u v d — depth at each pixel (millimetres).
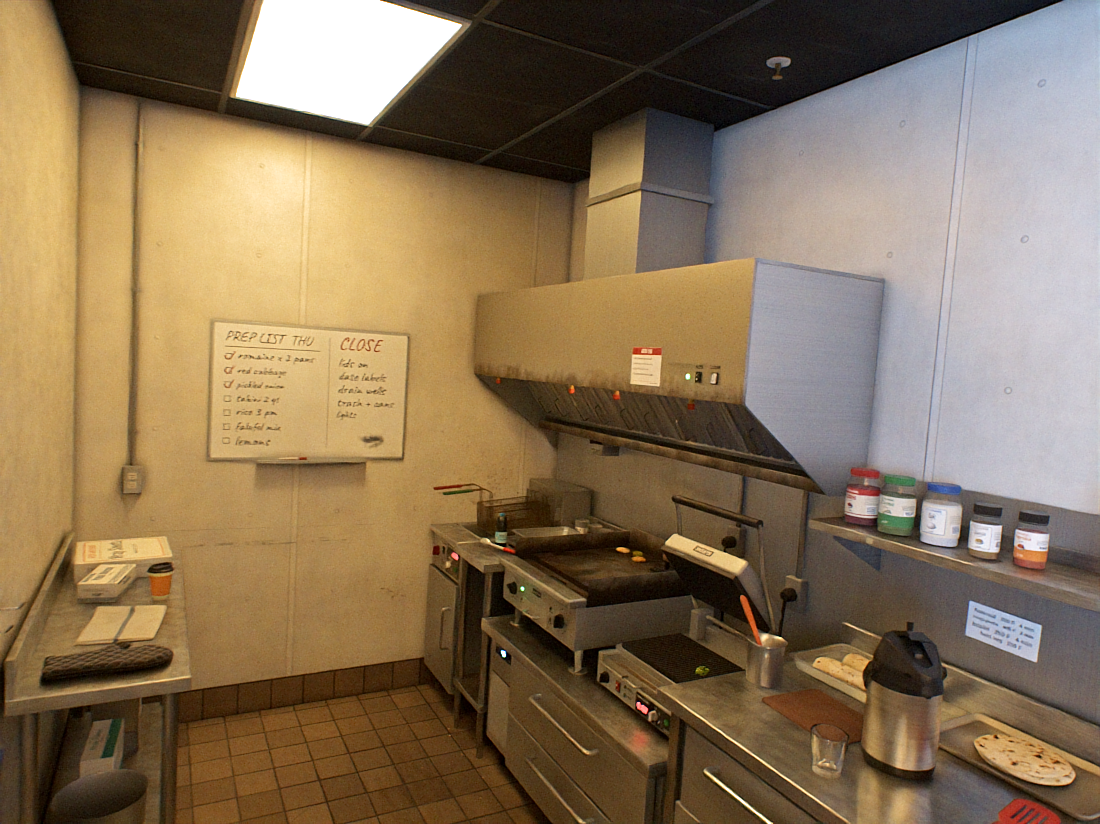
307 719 3461
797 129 2629
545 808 2587
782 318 2103
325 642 3639
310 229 3420
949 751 1746
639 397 3047
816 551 2506
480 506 3782
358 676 3728
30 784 1769
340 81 2696
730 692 2006
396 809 2822
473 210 3792
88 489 3096
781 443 2149
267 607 3490
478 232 3816
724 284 2139
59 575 2447
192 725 3342
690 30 2143
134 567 2579
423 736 3374
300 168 3374
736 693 2002
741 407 2487
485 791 2976
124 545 2805
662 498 3281
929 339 2157
